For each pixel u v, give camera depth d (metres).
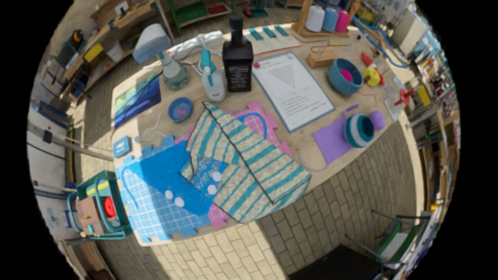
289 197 0.386
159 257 0.891
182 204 0.373
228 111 0.463
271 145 0.415
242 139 0.429
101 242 0.819
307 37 0.597
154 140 0.448
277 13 1.839
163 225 0.358
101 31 0.821
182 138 0.438
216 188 0.394
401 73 1.666
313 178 0.415
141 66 1.508
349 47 0.610
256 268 0.901
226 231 1.013
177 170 0.405
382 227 0.911
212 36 0.557
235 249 0.963
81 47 0.726
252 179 0.401
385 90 0.528
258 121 0.454
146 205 0.373
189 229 0.360
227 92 0.497
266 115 0.472
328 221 1.013
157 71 0.536
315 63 0.502
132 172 0.396
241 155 0.401
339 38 0.630
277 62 0.536
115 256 0.793
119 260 0.784
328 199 1.073
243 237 0.997
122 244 0.877
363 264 0.471
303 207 1.063
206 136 0.423
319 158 0.433
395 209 0.954
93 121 1.294
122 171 0.397
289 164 0.396
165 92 0.502
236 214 0.373
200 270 0.881
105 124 1.276
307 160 0.431
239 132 0.433
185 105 0.479
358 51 0.608
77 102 1.428
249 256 0.942
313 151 0.439
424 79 0.709
